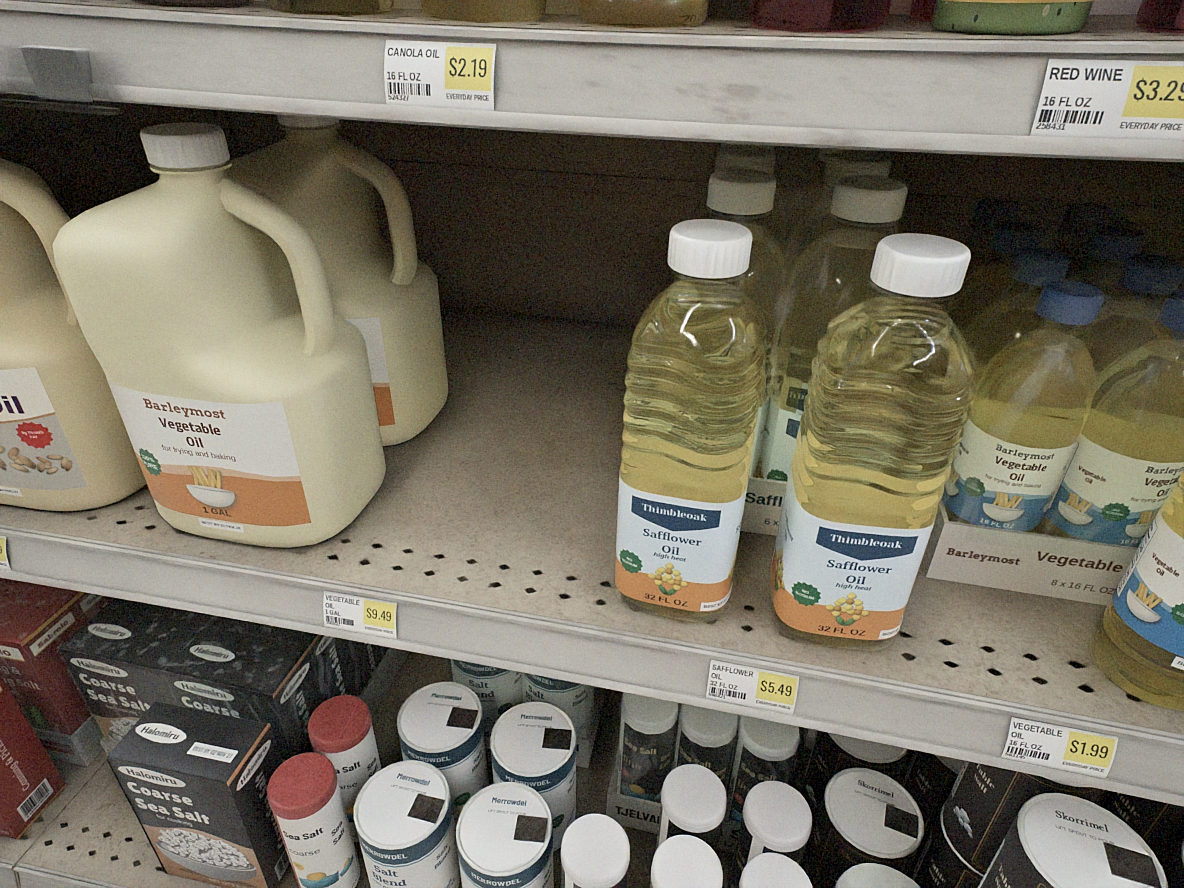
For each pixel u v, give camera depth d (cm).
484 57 35.9
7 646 77.0
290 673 73.5
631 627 50.2
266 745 68.9
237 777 65.2
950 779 72.2
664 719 72.3
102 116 93.9
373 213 66.3
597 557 56.0
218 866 72.9
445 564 55.2
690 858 61.6
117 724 81.2
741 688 48.7
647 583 49.3
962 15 34.0
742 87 34.1
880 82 33.0
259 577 54.3
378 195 91.2
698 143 80.1
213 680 72.4
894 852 65.1
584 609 51.5
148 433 52.2
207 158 46.4
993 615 51.7
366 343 62.1
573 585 53.5
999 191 76.4
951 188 77.2
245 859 70.9
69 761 86.7
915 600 52.8
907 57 32.5
